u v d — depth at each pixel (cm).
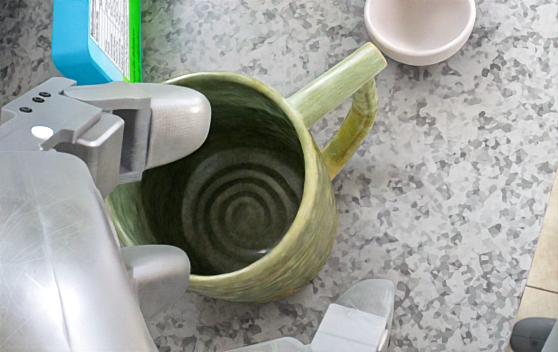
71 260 11.9
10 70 39.9
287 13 41.3
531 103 38.7
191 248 34.7
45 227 12.3
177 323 33.7
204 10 41.4
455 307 34.1
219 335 33.5
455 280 34.7
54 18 32.7
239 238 35.1
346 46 40.3
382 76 39.5
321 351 15.5
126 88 20.9
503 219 36.1
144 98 20.6
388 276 34.9
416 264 35.1
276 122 33.9
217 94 32.2
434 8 40.5
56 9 32.9
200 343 33.2
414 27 40.4
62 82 19.9
